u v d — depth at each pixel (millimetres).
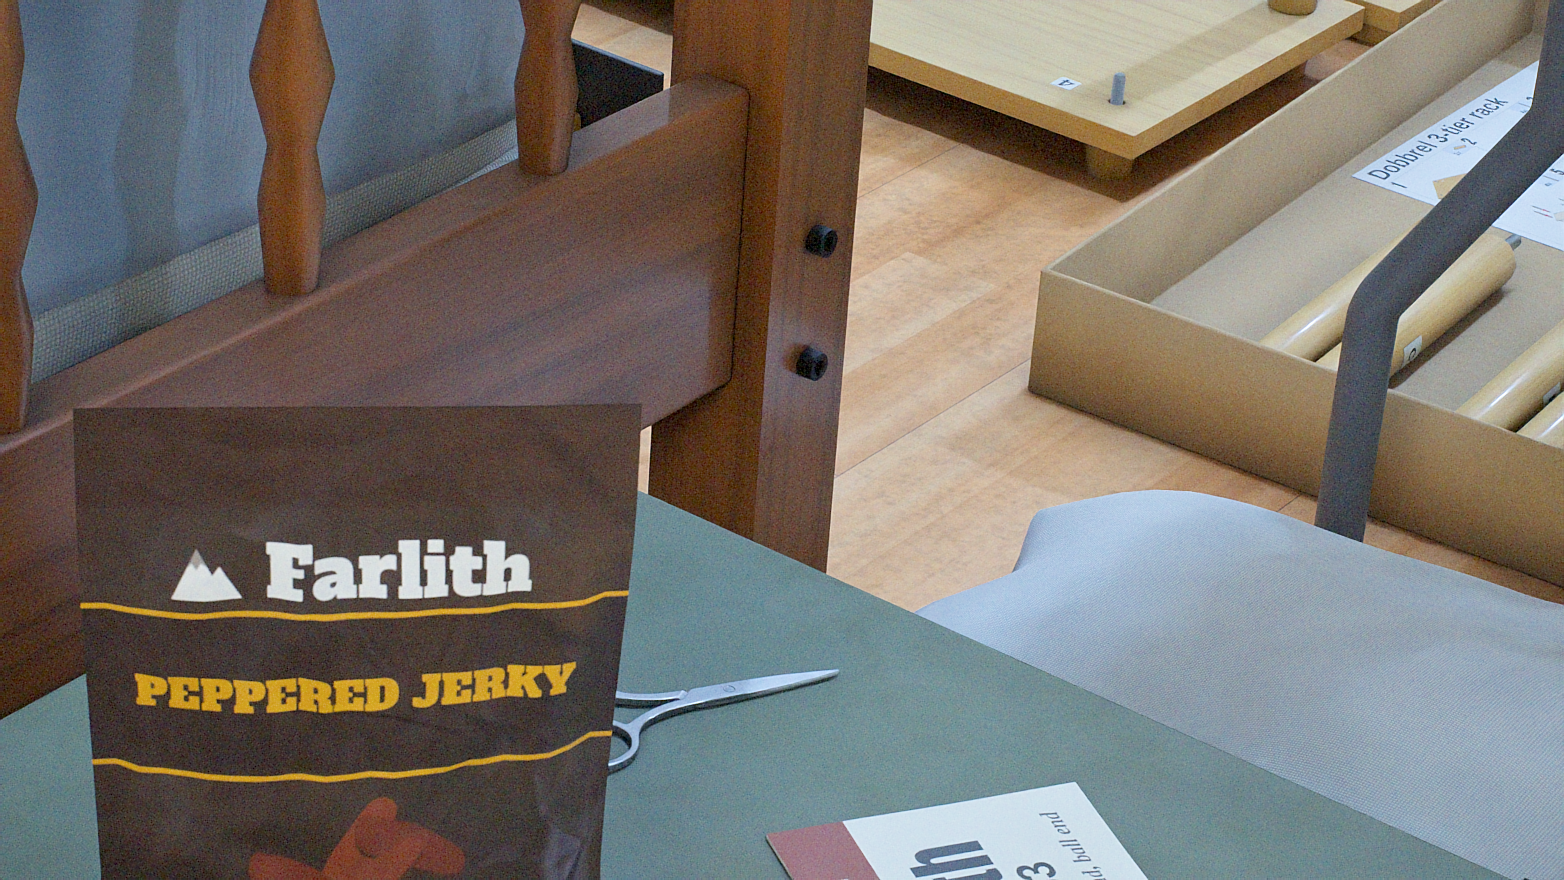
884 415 2092
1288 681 1556
